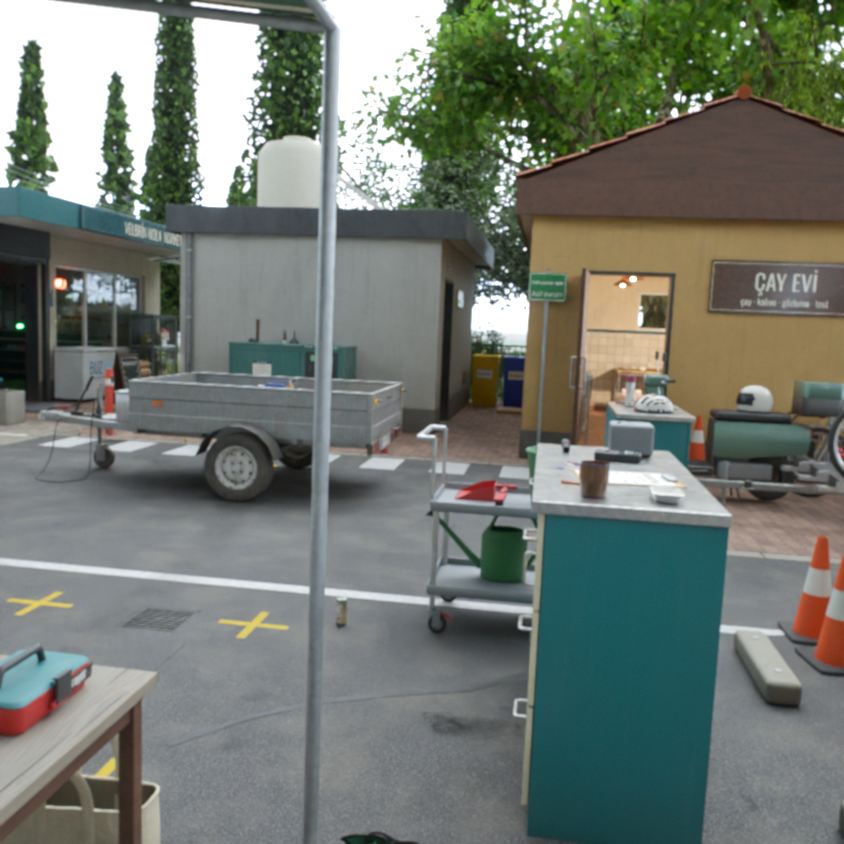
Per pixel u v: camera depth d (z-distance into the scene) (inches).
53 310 507.24
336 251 426.84
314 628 64.30
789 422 276.90
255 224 424.74
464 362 566.78
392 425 284.97
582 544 87.42
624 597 87.33
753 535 236.96
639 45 561.13
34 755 52.12
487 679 132.45
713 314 341.30
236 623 151.95
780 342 338.40
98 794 76.57
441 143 715.08
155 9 61.25
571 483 97.01
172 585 171.87
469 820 94.41
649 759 88.79
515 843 90.50
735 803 100.11
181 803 95.30
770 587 187.95
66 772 55.06
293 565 189.41
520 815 95.80
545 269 349.92
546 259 349.41
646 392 287.01
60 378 504.83
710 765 108.74
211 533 214.26
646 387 286.48
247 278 435.82
